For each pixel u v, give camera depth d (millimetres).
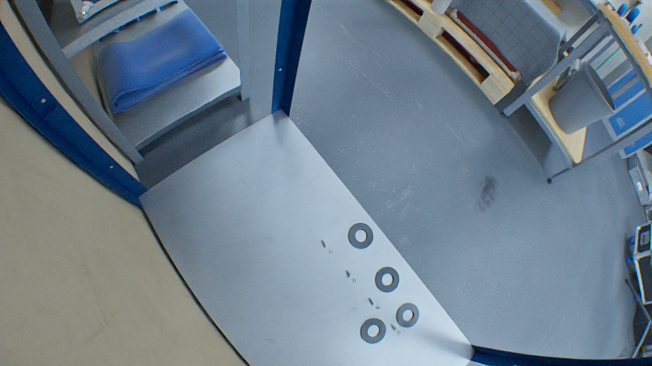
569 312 943
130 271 347
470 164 1099
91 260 249
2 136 137
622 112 1612
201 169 679
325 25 1230
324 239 683
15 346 62
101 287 236
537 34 947
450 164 1071
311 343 580
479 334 826
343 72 1127
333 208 718
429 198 989
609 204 1392
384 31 1312
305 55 1121
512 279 941
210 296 573
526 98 1098
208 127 908
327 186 736
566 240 1102
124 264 341
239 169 702
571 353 853
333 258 670
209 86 855
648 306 952
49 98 231
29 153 193
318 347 580
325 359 571
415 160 1037
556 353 842
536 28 932
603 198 1381
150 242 541
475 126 1197
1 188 120
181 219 622
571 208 1203
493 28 1139
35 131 222
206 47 832
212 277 591
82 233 260
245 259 624
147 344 250
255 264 625
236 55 1050
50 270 155
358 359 584
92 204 338
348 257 678
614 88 1593
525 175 1173
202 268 593
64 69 348
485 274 923
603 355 880
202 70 873
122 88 683
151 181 796
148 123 761
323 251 671
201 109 841
